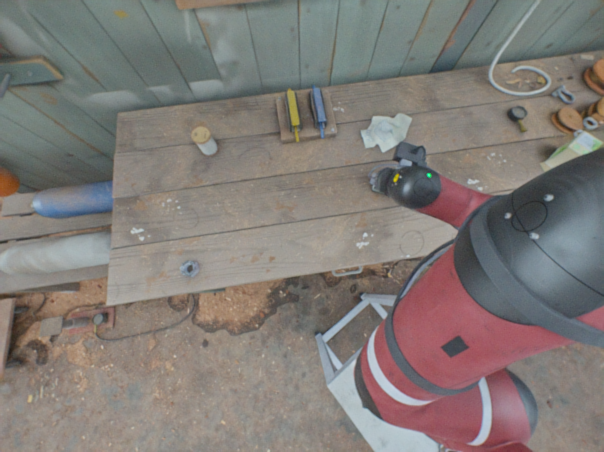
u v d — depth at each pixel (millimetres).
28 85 834
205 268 787
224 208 840
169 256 797
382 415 386
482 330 180
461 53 977
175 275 781
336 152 897
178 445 1380
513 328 163
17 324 1544
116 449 1376
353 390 714
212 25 741
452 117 937
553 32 952
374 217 832
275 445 1381
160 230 820
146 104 977
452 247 226
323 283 1611
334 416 1417
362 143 907
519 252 153
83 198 1161
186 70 865
